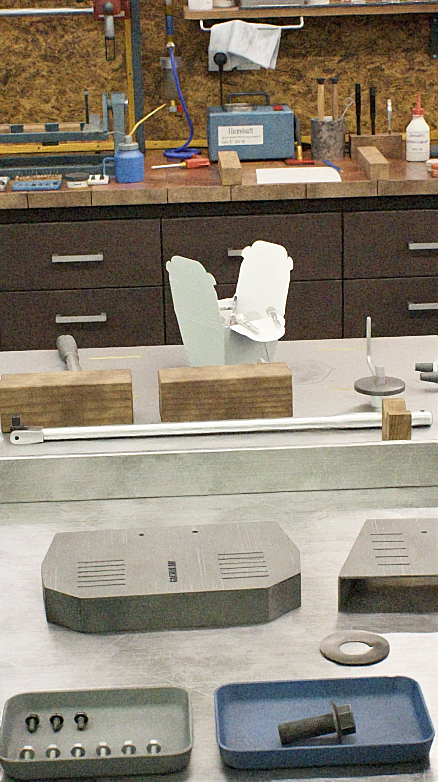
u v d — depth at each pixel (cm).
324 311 396.9
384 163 382.3
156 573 160.4
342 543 176.2
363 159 393.8
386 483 191.9
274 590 157.3
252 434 215.3
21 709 139.9
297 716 138.7
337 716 132.9
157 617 156.5
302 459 190.4
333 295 395.7
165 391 217.2
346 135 441.5
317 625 156.7
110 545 167.6
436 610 159.2
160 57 431.5
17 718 139.1
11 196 380.6
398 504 186.9
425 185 384.4
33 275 390.5
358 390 223.3
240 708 140.3
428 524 170.8
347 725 133.0
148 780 130.1
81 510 187.7
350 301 396.4
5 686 146.3
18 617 160.2
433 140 442.3
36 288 391.6
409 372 241.0
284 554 164.1
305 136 441.2
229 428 215.0
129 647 153.2
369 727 136.6
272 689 140.8
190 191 382.2
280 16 409.1
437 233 391.8
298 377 240.0
